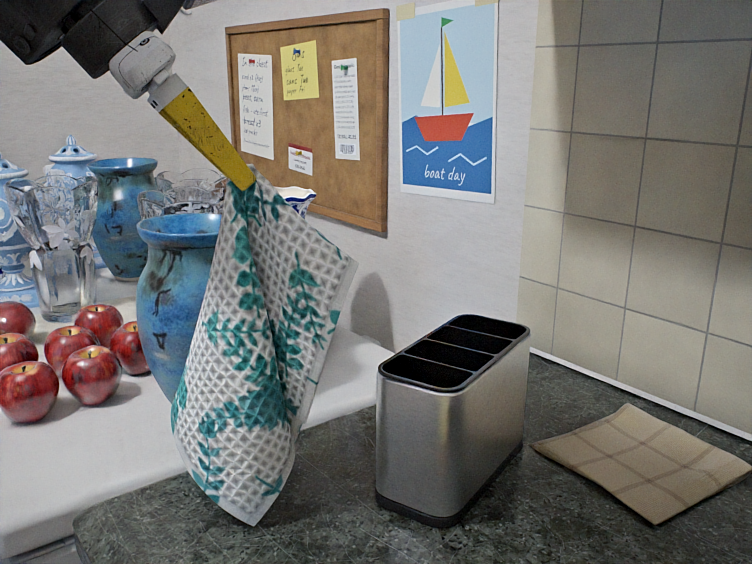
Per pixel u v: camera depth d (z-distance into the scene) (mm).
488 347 647
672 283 745
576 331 862
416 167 1065
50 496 707
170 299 789
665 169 728
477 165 959
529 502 603
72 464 765
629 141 756
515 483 632
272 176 1431
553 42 813
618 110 760
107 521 574
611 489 614
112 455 784
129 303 1304
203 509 591
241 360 529
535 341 921
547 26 816
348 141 1185
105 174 1352
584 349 857
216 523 572
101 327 1041
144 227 835
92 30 442
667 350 765
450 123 987
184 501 602
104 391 884
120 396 927
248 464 547
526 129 880
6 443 808
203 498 606
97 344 980
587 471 642
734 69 654
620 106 757
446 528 568
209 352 538
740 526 573
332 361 1046
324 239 517
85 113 1678
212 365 537
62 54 1616
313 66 1231
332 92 1200
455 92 968
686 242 724
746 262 677
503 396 616
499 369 595
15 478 738
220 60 1549
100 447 800
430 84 1006
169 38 1760
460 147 979
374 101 1109
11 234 1213
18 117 1591
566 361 884
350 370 1014
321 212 1289
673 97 707
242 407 536
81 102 1667
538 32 828
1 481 732
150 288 801
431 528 568
